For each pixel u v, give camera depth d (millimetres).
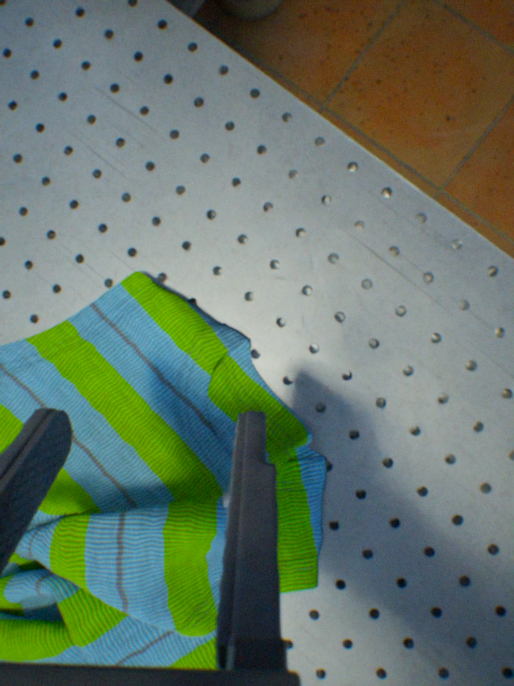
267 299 279
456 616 265
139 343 285
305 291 288
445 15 989
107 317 288
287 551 273
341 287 274
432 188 991
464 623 264
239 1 993
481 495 263
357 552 272
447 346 266
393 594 269
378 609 270
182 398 282
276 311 278
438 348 267
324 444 274
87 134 294
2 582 263
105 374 288
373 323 271
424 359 267
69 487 277
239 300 281
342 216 274
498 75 975
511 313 262
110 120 292
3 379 297
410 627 268
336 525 279
